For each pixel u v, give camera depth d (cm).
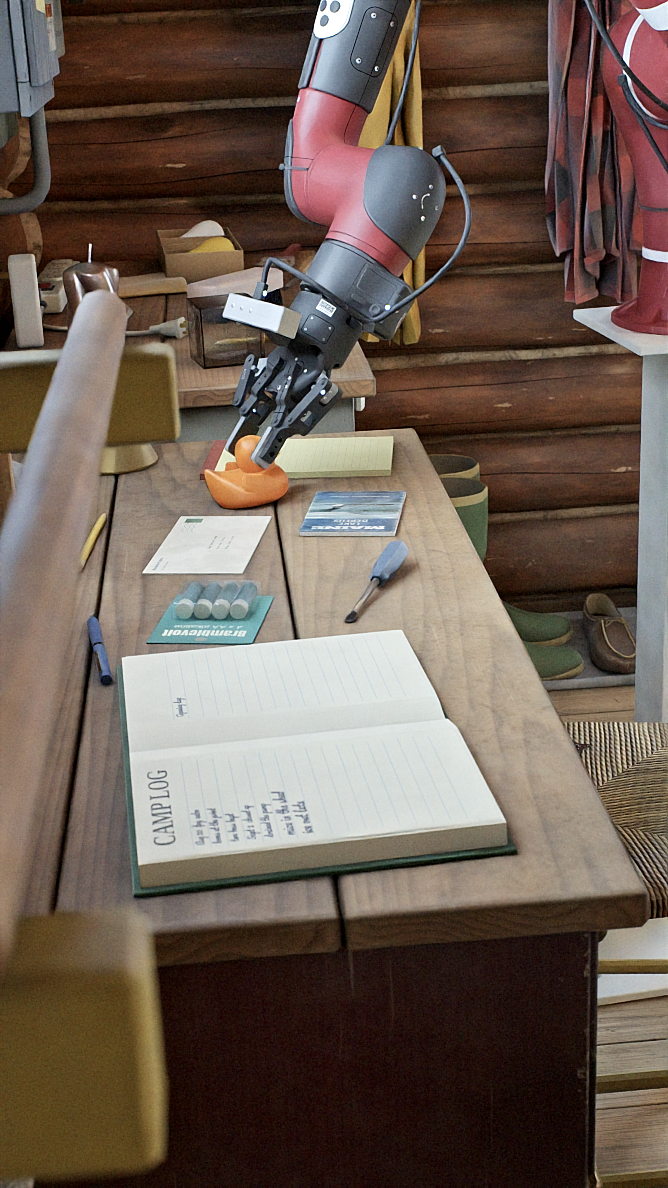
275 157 296.4
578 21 282.7
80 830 100.6
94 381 55.3
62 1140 26.5
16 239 284.3
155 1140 27.0
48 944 26.5
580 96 285.2
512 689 117.6
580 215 292.4
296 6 292.0
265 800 99.3
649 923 223.8
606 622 312.0
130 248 299.9
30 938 26.7
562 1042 96.0
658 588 213.6
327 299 160.1
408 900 91.4
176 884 93.5
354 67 167.8
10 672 31.7
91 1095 26.3
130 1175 96.8
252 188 300.7
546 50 294.2
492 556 327.6
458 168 301.1
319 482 168.1
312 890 92.8
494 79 297.8
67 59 287.7
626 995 208.7
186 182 297.9
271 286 234.9
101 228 299.7
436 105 298.3
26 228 297.0
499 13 293.2
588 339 315.6
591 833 97.5
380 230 158.8
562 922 91.4
